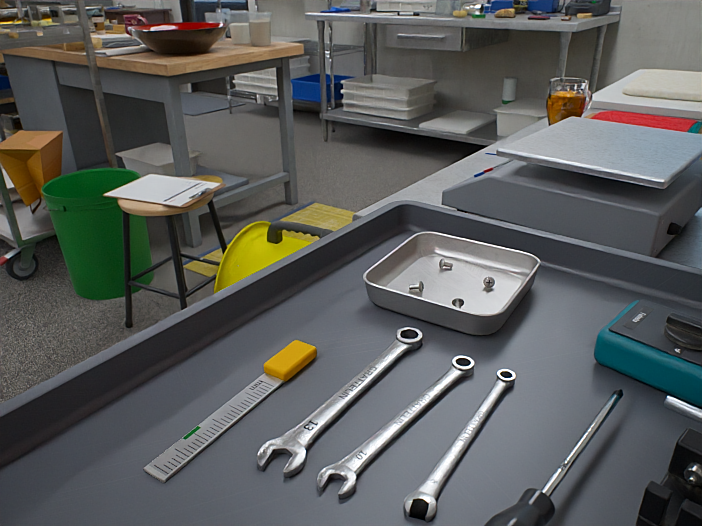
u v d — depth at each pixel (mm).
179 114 2380
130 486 341
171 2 5739
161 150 2954
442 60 4213
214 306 473
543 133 854
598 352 432
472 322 463
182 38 2347
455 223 635
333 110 4239
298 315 508
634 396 405
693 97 1459
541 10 3479
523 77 3902
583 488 335
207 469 352
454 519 317
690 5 3199
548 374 429
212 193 1887
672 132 847
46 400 375
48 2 5996
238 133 4488
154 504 329
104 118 2431
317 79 4842
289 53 2710
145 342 426
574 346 460
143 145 3298
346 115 4086
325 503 328
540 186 760
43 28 3106
